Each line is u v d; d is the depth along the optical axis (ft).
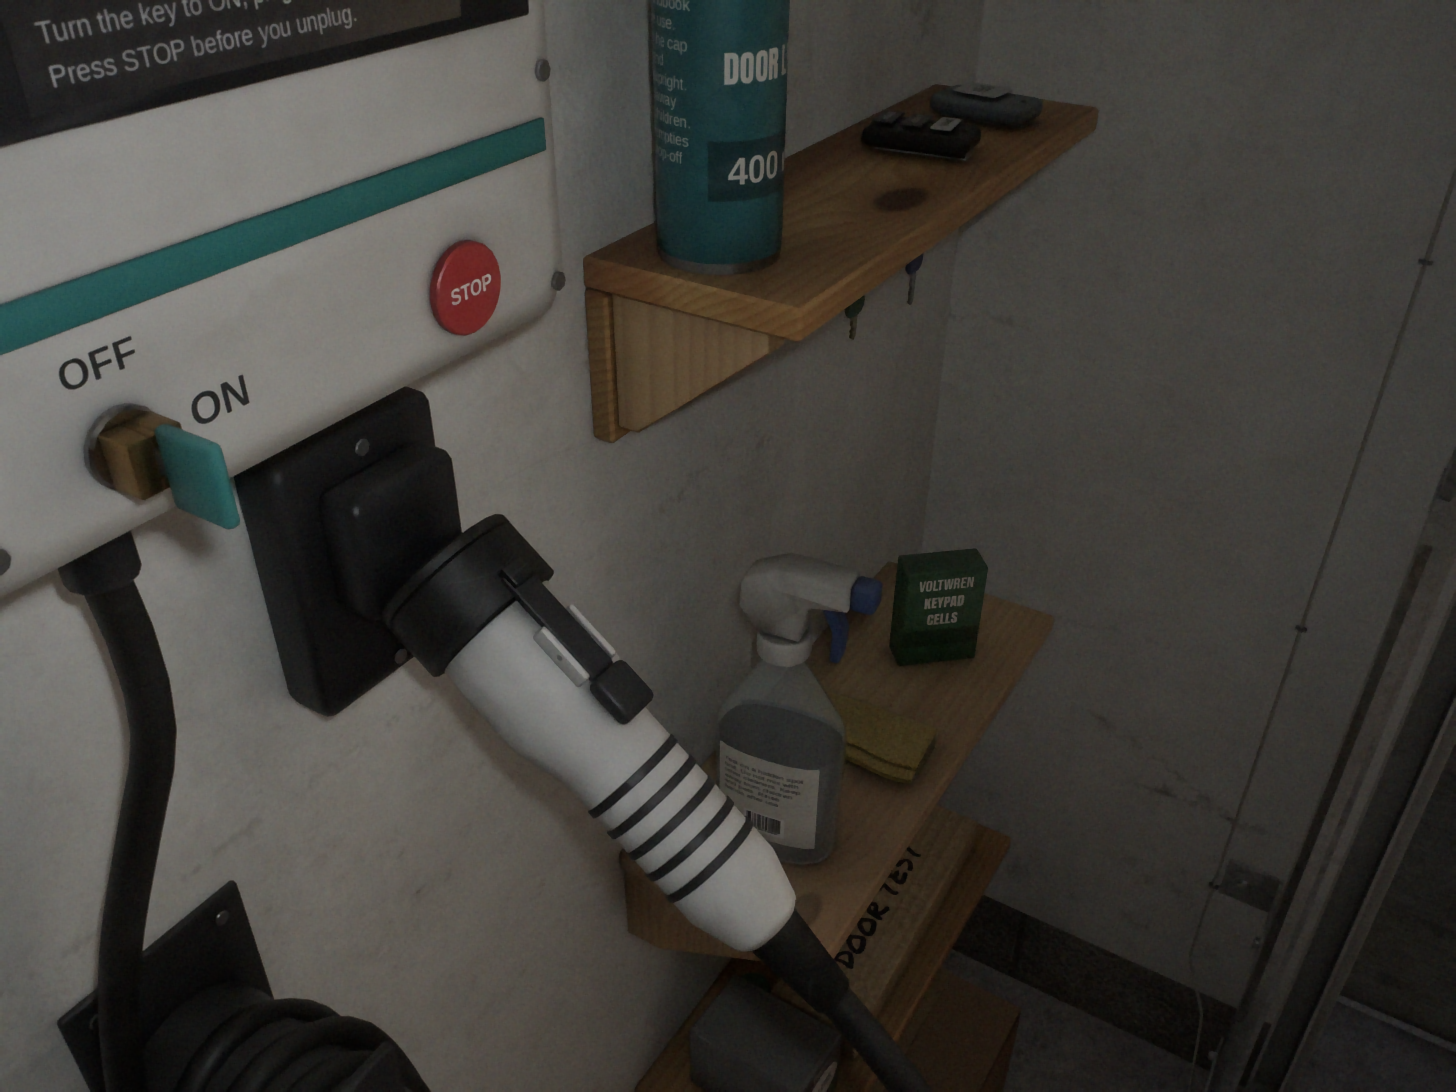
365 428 1.688
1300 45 2.970
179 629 1.636
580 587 2.465
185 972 1.818
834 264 2.107
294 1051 1.760
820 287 2.020
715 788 1.698
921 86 3.134
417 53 1.283
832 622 2.582
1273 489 3.537
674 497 2.683
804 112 2.656
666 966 3.469
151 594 1.581
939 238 2.355
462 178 1.388
